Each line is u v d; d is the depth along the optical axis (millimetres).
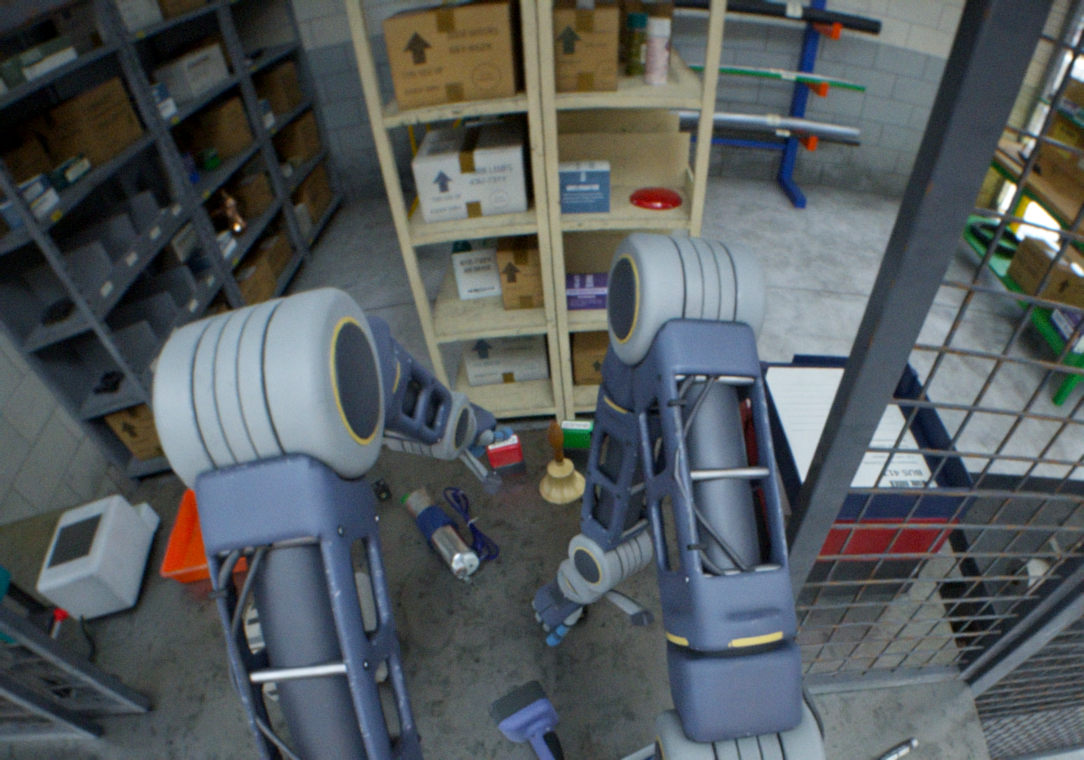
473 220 1559
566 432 1000
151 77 1436
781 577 393
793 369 902
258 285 2525
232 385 206
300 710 279
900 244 266
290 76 2316
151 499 998
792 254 3191
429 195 1461
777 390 875
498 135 1456
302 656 270
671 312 354
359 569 943
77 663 638
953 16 2468
